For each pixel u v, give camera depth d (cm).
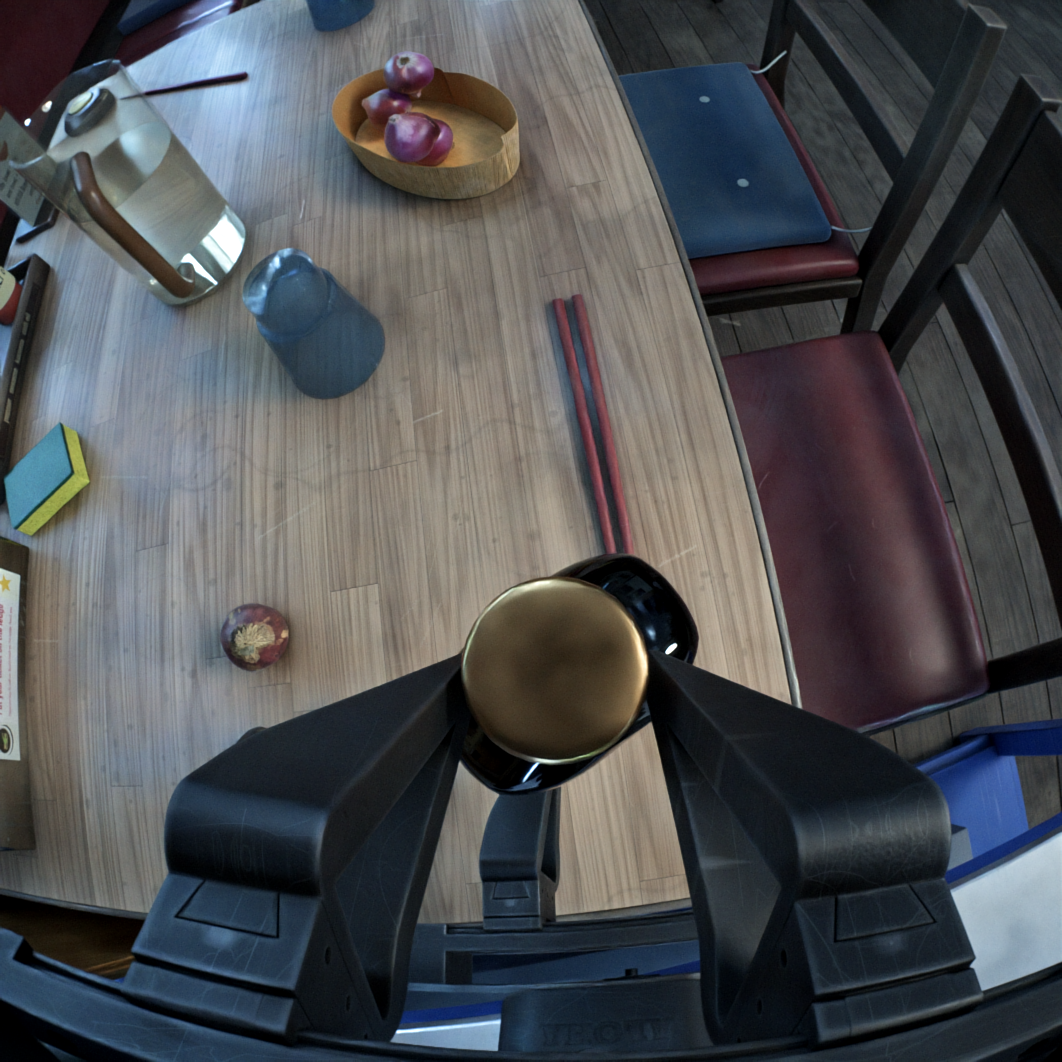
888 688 57.7
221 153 59.0
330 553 44.2
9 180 58.0
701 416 41.6
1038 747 65.9
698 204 72.1
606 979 20.5
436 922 36.7
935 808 6.4
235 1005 5.5
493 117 51.5
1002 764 77.0
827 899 6.4
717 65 78.1
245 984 5.8
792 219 69.3
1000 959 29.8
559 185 48.6
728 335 118.2
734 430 40.9
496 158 45.9
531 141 50.5
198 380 50.7
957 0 37.2
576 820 36.8
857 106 62.0
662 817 35.9
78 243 60.8
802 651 60.4
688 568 39.3
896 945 5.6
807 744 8.4
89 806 43.2
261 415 48.3
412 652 41.3
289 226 53.3
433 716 11.2
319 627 43.0
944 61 43.4
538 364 44.7
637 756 37.1
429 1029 36.4
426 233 49.8
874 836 6.4
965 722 92.6
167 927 6.2
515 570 41.4
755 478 65.6
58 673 46.7
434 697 11.2
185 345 52.1
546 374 44.4
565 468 42.5
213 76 63.4
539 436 43.4
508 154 47.7
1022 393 48.2
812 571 62.1
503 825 22.8
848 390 65.8
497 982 74.9
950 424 105.4
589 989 12.5
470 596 41.5
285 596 44.1
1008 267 109.9
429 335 47.1
